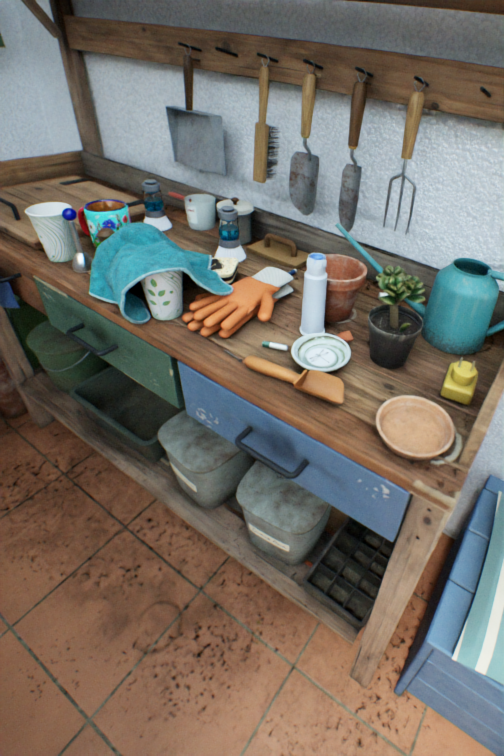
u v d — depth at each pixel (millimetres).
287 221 979
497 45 677
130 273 637
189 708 906
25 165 1169
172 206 1169
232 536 1016
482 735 837
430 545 564
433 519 533
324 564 984
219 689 942
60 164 1251
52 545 1158
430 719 940
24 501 1254
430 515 532
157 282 660
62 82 1301
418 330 664
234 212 874
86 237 946
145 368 742
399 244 944
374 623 773
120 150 1303
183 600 1089
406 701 964
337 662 1016
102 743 840
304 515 880
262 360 626
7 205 1002
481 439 494
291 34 846
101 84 1209
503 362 607
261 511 876
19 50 1303
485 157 768
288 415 572
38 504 1252
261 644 1028
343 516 1099
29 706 871
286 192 1041
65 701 887
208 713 904
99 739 844
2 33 1249
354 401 607
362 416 584
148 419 1282
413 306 776
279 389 609
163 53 979
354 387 632
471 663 660
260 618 1077
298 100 909
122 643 991
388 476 521
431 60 695
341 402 596
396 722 930
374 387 638
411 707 956
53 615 1018
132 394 1360
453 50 713
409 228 914
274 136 983
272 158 1016
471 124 754
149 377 750
